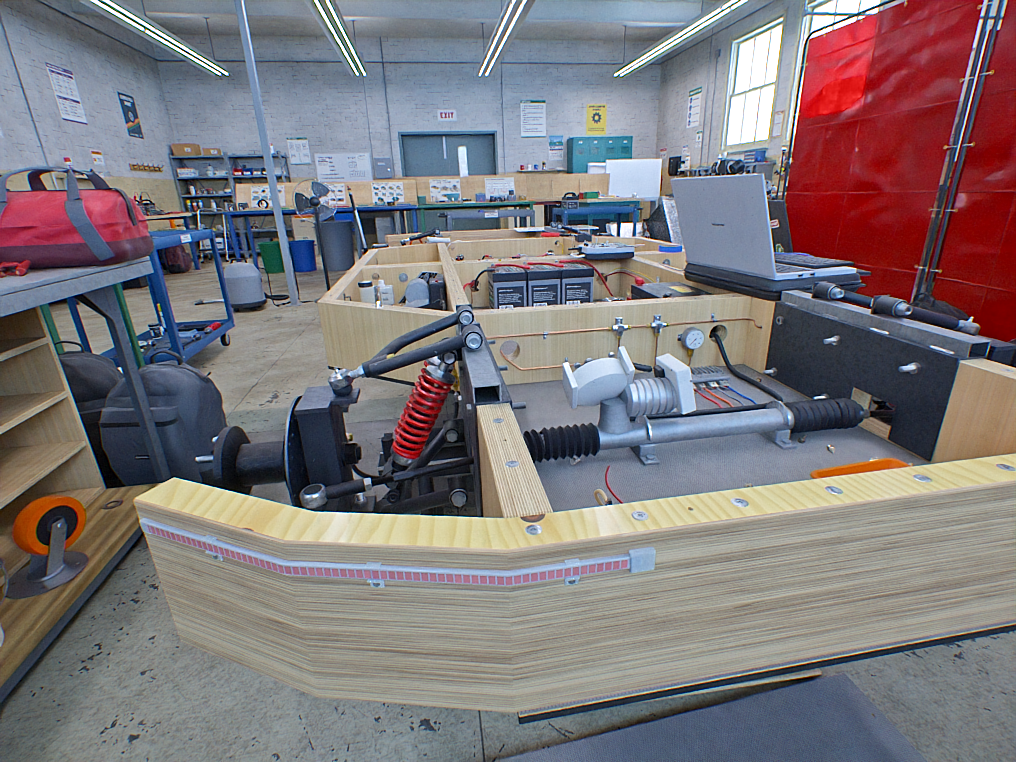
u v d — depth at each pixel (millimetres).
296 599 444
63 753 1013
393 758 986
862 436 955
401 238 3613
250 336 4054
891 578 492
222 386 2984
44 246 1283
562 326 1235
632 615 451
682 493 795
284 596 450
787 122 6748
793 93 6608
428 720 1055
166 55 8696
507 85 9729
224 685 1145
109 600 1401
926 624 525
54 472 1621
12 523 1485
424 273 1858
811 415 926
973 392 775
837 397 1038
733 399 1137
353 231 9387
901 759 930
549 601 429
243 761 989
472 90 9658
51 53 6188
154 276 2831
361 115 9489
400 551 414
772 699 1045
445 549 410
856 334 977
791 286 1215
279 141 9409
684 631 469
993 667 1131
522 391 1219
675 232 6185
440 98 9613
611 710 1064
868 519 459
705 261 1441
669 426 895
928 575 500
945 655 1163
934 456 846
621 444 883
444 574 411
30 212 1265
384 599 434
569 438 862
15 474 1412
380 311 1280
